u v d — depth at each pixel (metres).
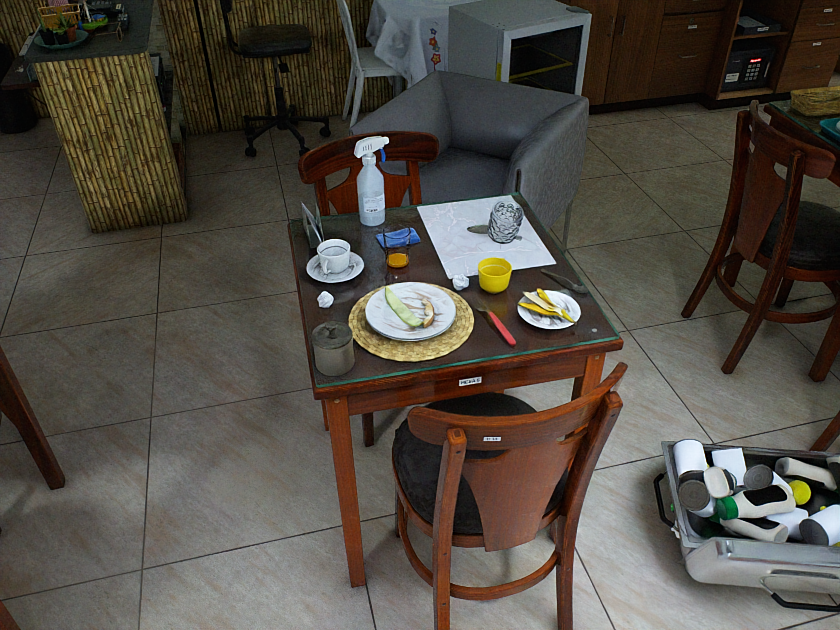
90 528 2.102
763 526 1.788
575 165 2.849
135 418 2.449
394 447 1.720
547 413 1.245
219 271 3.138
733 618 1.862
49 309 2.937
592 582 1.947
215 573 1.982
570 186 2.883
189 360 2.680
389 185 2.256
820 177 2.085
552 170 2.591
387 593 1.929
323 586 1.947
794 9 4.174
